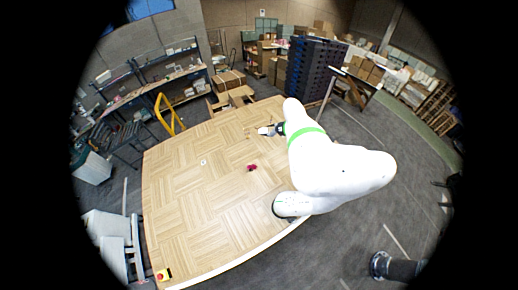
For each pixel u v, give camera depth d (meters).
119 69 1.508
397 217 1.224
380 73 1.939
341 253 1.071
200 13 1.787
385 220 1.237
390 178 0.201
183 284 0.396
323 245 1.161
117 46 1.184
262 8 3.799
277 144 1.054
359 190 0.202
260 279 0.939
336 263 1.002
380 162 0.206
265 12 4.006
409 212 1.225
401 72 3.282
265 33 4.882
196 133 1.126
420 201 1.293
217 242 0.587
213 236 0.607
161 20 1.439
